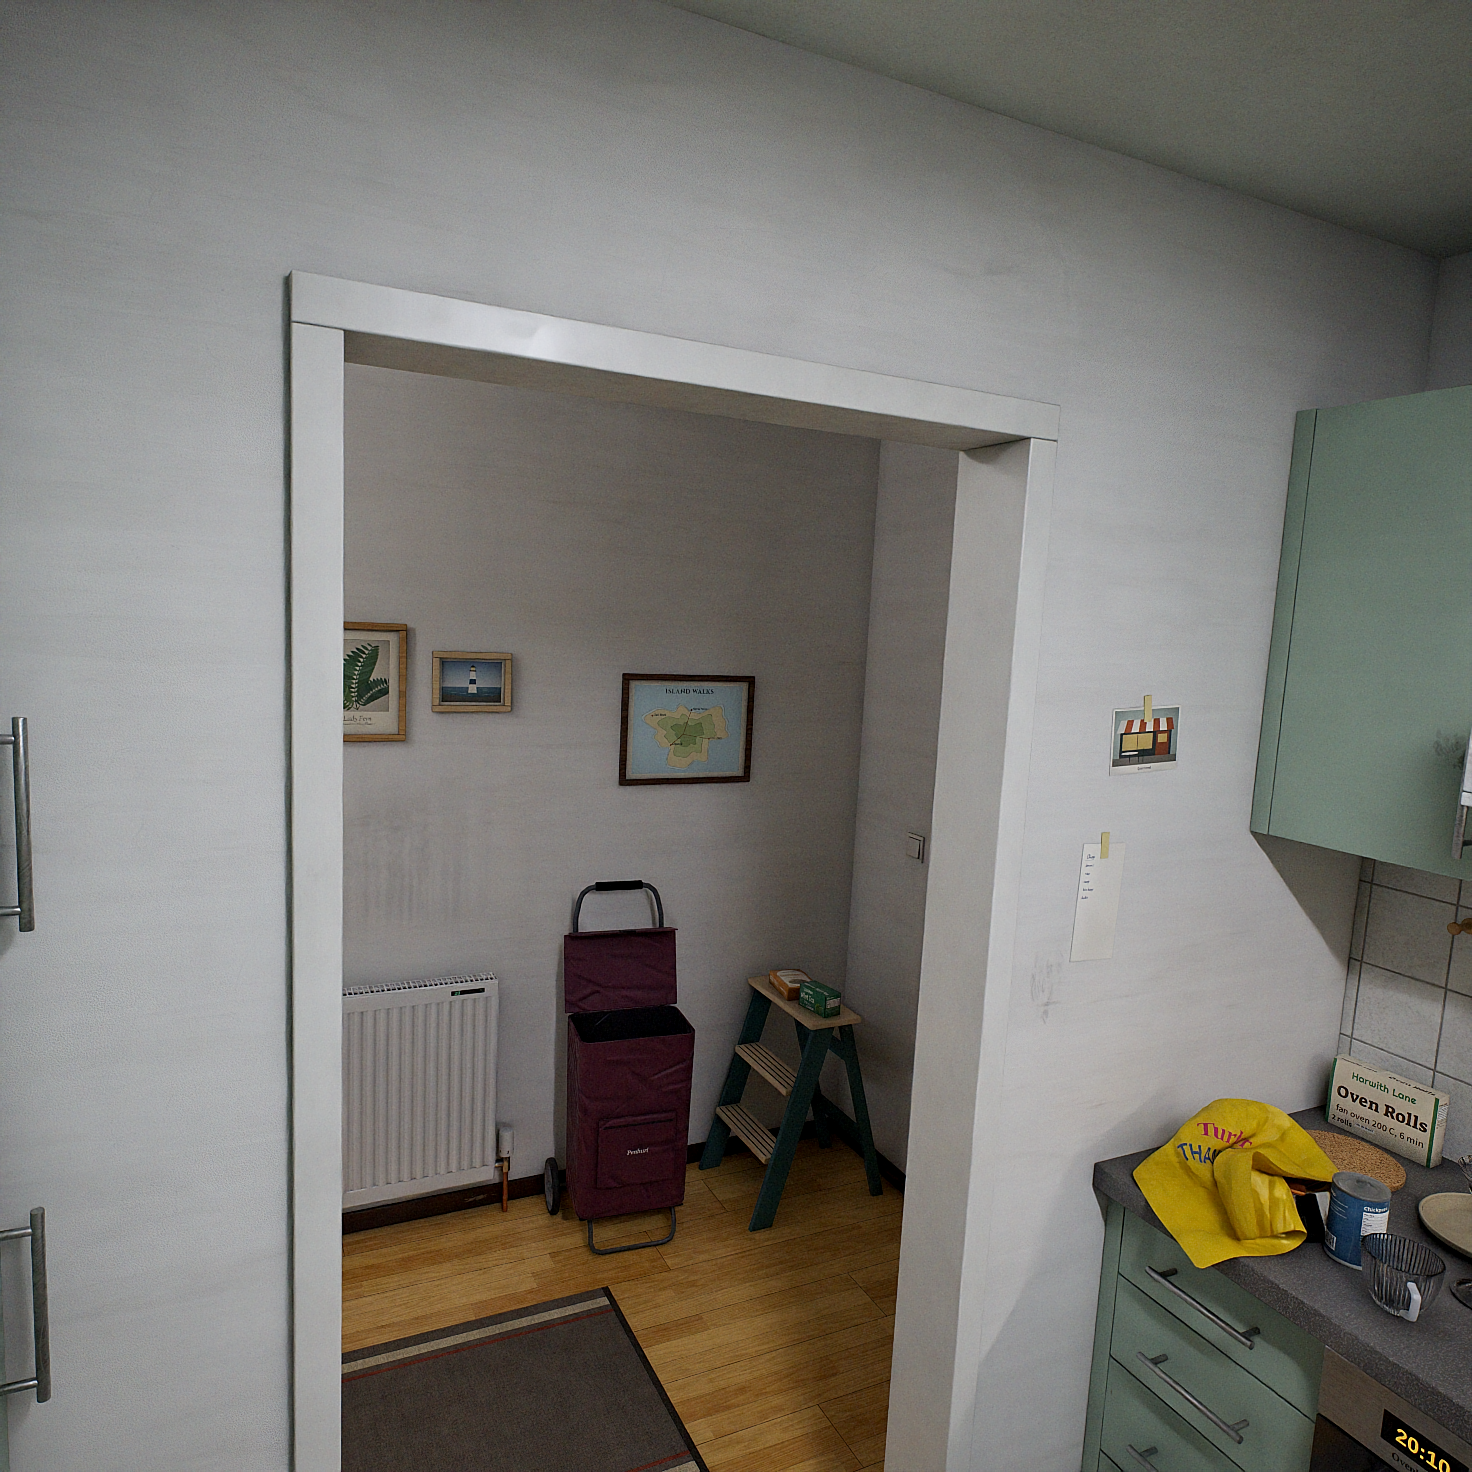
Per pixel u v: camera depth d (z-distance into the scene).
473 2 1.071
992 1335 1.667
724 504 3.131
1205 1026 1.796
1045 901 1.591
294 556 1.048
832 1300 2.728
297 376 1.028
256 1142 1.127
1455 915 1.780
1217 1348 1.554
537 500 2.882
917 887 3.188
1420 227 1.668
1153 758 1.651
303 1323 1.156
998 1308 1.664
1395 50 1.178
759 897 3.369
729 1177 3.300
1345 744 1.621
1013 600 1.473
